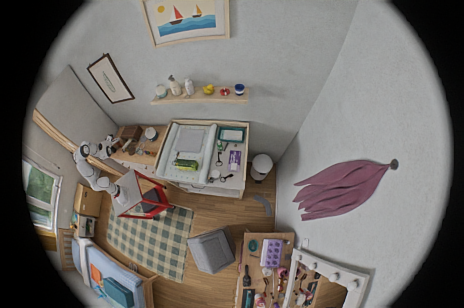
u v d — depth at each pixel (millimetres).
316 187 715
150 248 1456
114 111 1146
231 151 1174
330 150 717
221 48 636
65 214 812
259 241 984
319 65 631
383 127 307
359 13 199
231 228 1680
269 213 1761
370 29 200
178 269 1351
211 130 1221
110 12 215
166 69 758
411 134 169
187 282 1263
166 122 1354
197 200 1847
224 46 623
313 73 698
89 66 502
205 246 895
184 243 1553
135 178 1129
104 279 557
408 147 185
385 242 196
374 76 303
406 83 147
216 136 1255
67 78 399
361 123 442
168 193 1877
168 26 461
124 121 1340
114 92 871
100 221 1508
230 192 1479
